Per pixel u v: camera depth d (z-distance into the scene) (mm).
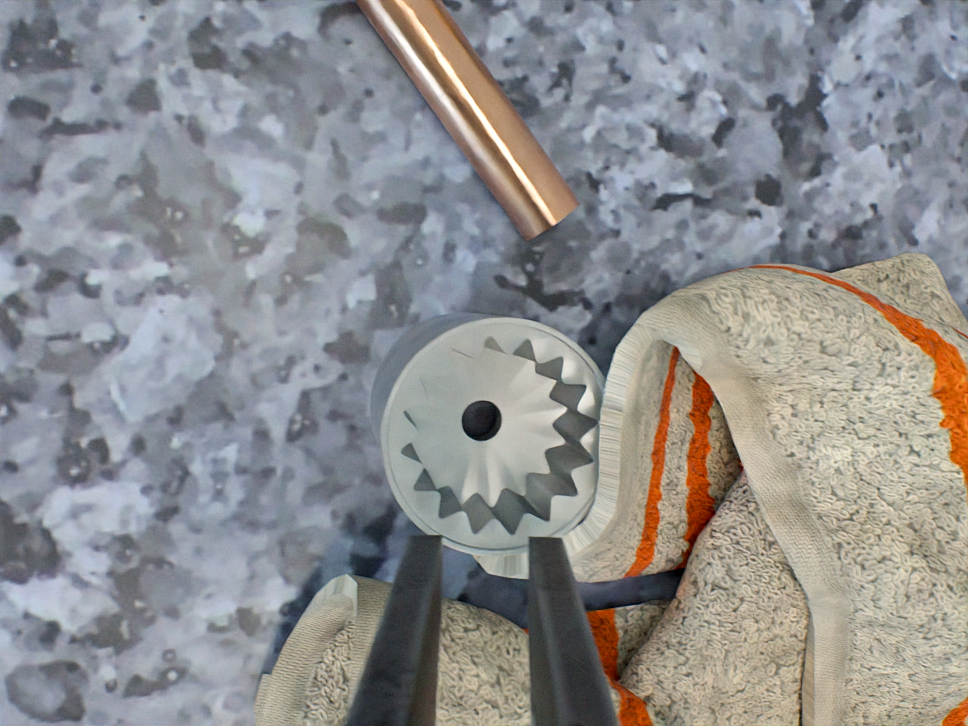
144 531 181
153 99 175
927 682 181
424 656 78
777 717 191
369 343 187
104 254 176
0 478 175
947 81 210
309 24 180
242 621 186
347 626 179
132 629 182
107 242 176
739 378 160
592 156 194
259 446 184
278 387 184
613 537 160
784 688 189
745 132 201
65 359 176
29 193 172
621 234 197
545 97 191
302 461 186
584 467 152
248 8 178
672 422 187
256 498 185
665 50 195
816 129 204
